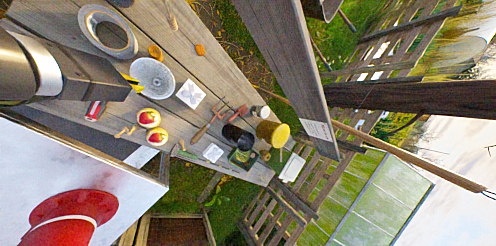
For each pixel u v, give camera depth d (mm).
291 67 344
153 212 1372
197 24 436
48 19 285
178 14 400
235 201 2181
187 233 1424
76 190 402
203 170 1623
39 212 371
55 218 343
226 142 699
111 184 452
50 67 131
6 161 311
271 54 345
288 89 442
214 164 684
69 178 386
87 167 399
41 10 277
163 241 1195
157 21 380
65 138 372
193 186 1629
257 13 266
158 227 1289
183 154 542
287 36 272
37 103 319
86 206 399
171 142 536
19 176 331
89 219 384
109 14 303
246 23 304
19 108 604
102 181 434
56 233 313
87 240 351
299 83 382
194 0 974
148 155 1080
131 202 514
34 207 368
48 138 334
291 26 249
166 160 820
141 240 1064
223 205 2020
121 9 336
